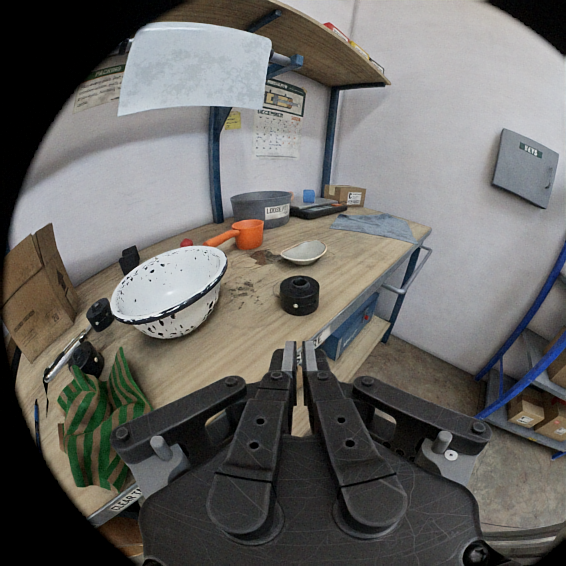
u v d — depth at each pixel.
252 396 0.069
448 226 0.918
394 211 1.061
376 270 0.442
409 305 1.295
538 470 0.481
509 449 0.689
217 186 0.571
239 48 0.113
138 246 0.449
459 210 0.841
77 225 0.213
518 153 0.463
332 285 0.374
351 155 1.020
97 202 0.252
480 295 0.964
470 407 0.987
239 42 0.103
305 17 0.148
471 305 1.024
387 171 0.960
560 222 0.502
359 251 0.519
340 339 0.897
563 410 0.504
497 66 0.258
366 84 0.612
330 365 0.982
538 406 0.642
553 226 0.540
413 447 0.057
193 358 0.209
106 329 0.198
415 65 0.497
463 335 1.135
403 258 0.554
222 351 0.227
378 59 0.557
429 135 0.723
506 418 0.747
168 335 0.190
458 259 0.965
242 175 0.680
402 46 0.436
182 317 0.188
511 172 0.533
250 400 0.054
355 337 1.154
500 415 0.771
